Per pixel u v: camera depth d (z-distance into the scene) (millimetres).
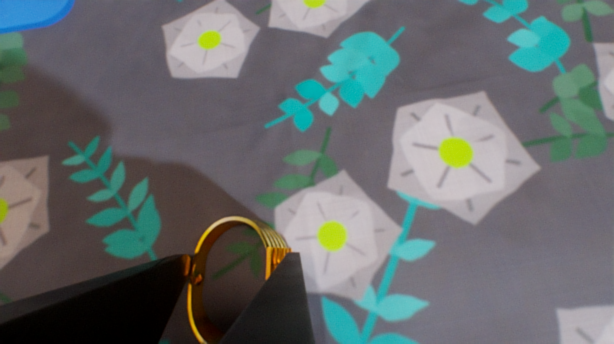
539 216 140
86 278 146
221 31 191
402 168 153
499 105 160
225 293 139
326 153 158
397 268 137
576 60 166
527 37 173
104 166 165
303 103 169
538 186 145
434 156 153
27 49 197
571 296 129
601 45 168
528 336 125
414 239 141
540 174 147
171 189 158
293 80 175
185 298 139
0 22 201
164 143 167
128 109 176
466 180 148
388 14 186
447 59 172
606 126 152
